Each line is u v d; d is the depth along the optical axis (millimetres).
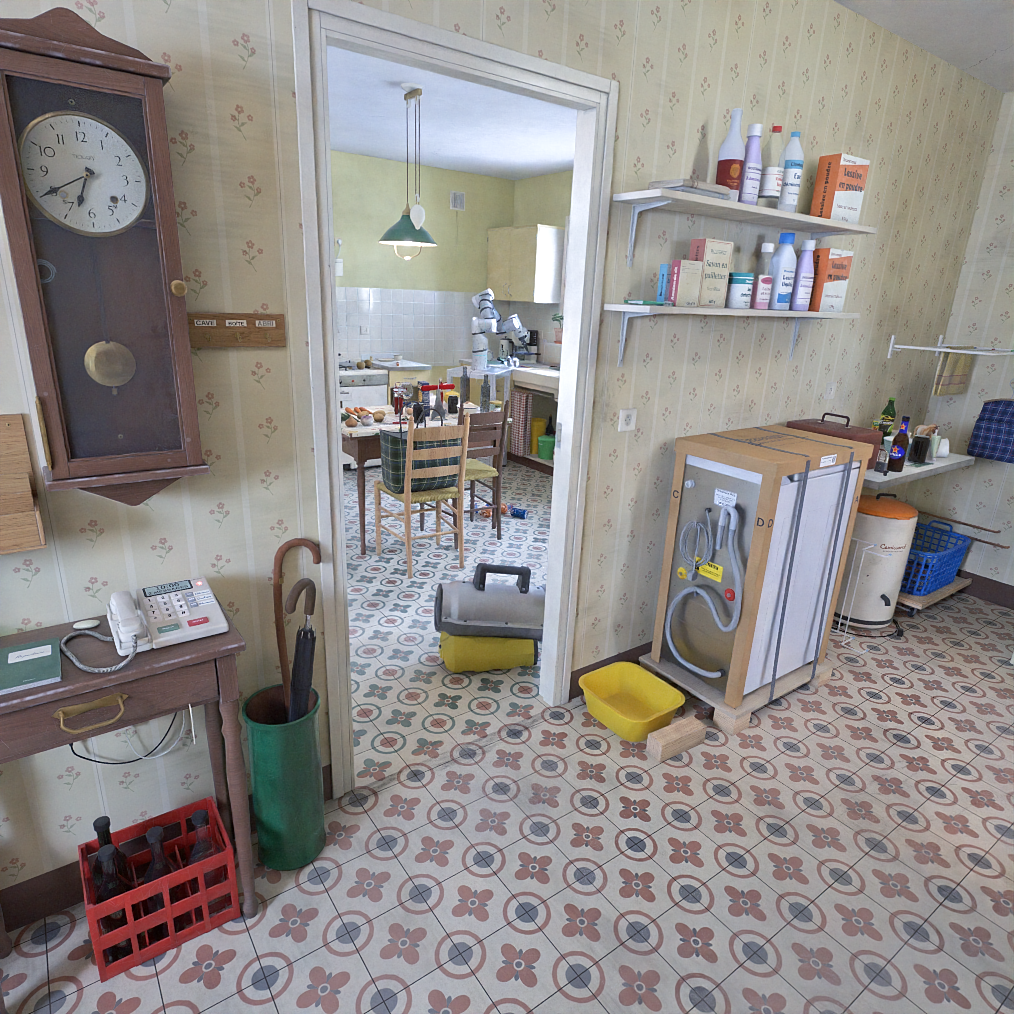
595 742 2347
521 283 6041
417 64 1603
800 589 2475
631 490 2452
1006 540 3529
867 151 2723
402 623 3120
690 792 2128
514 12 1676
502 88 1761
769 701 2492
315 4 1406
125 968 1495
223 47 1339
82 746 1560
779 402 2859
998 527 3549
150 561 1533
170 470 1372
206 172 1383
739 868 1850
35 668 1256
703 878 1813
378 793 2065
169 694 1353
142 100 1182
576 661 2543
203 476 1549
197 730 1717
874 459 2708
